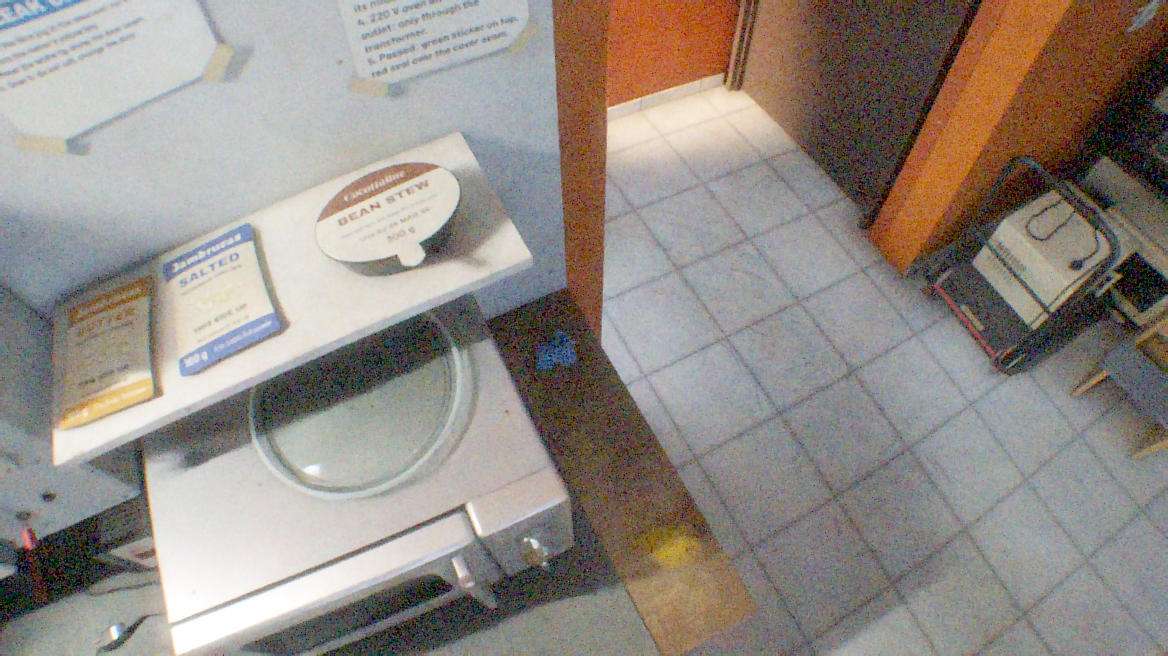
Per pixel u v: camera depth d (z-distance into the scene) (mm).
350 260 627
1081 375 2009
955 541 1728
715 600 902
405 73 686
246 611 600
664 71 2623
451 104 755
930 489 1822
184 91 566
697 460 1907
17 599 881
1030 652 1536
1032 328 1915
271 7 548
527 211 984
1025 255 1834
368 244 636
